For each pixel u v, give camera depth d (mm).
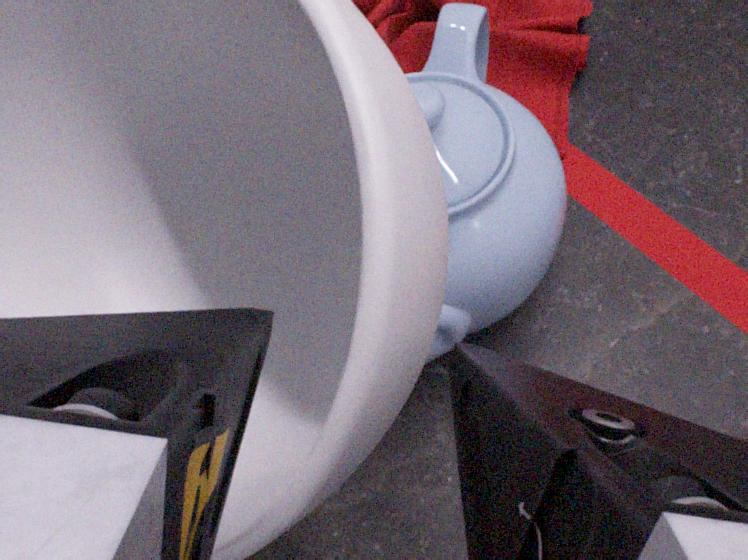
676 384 345
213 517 71
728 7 467
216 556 83
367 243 69
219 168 144
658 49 457
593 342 362
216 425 54
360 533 331
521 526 61
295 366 135
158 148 142
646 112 433
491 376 79
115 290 145
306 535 334
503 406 73
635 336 361
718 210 391
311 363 133
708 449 62
